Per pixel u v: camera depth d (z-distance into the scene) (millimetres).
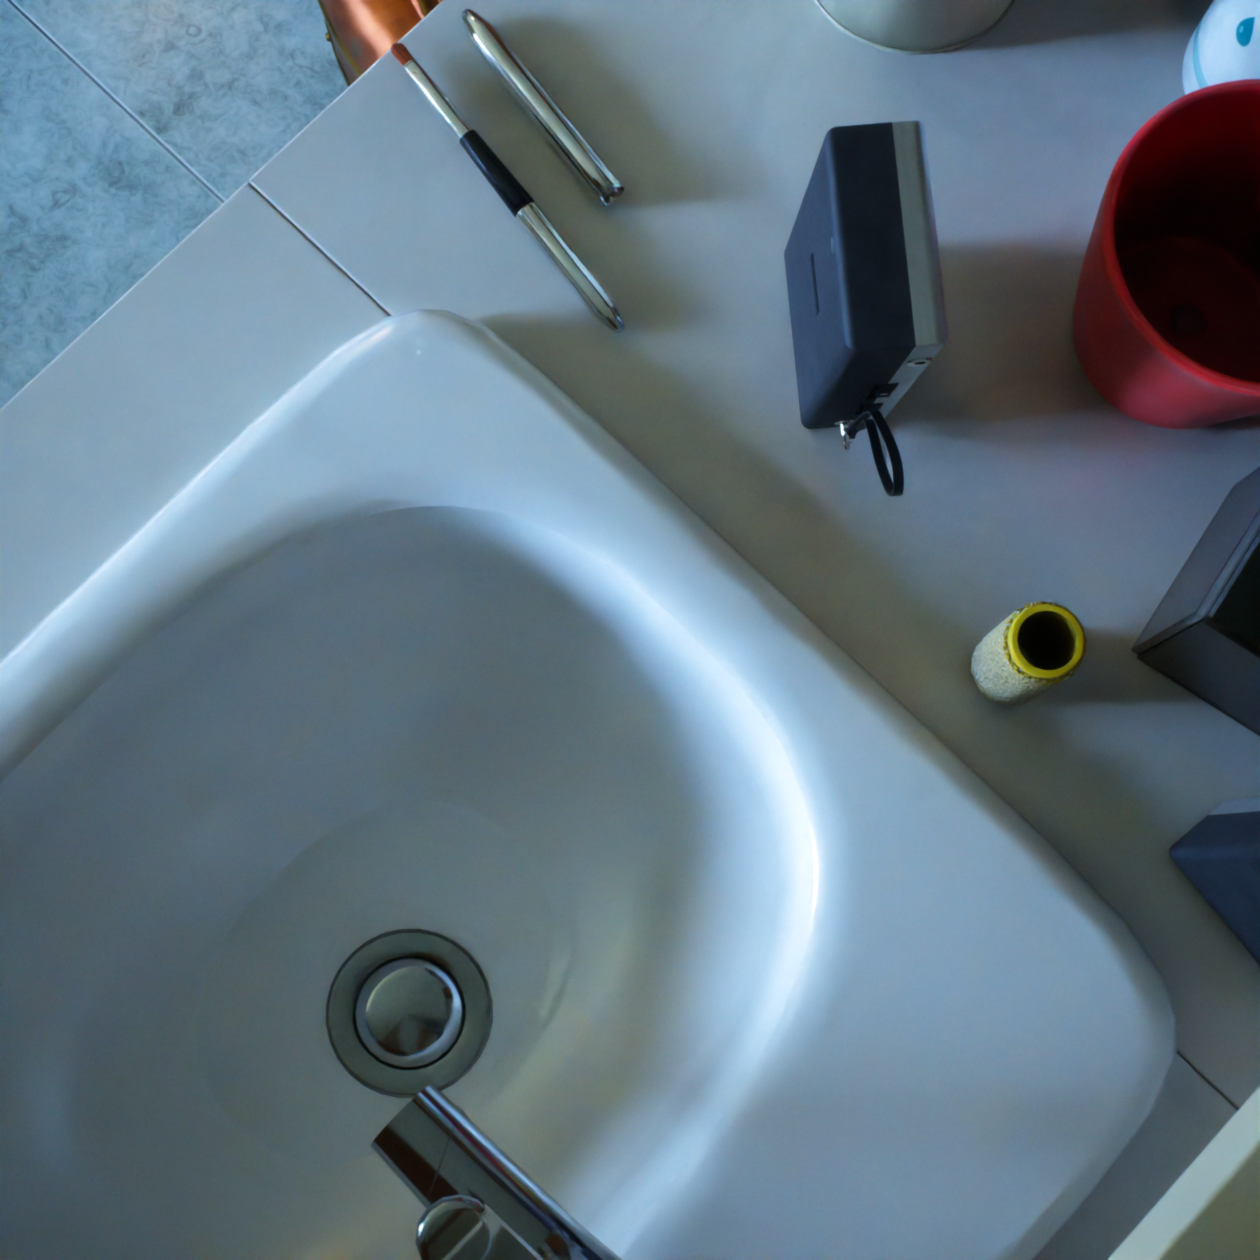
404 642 722
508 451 640
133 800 696
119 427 659
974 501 658
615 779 734
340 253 672
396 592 697
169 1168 715
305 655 706
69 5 1618
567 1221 507
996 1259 593
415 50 687
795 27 691
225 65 1610
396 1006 731
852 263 540
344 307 668
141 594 629
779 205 678
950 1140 599
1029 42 691
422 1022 730
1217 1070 622
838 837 618
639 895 732
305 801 745
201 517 635
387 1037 729
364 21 1417
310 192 676
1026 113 686
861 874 615
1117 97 687
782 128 683
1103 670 647
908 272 541
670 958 715
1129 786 640
